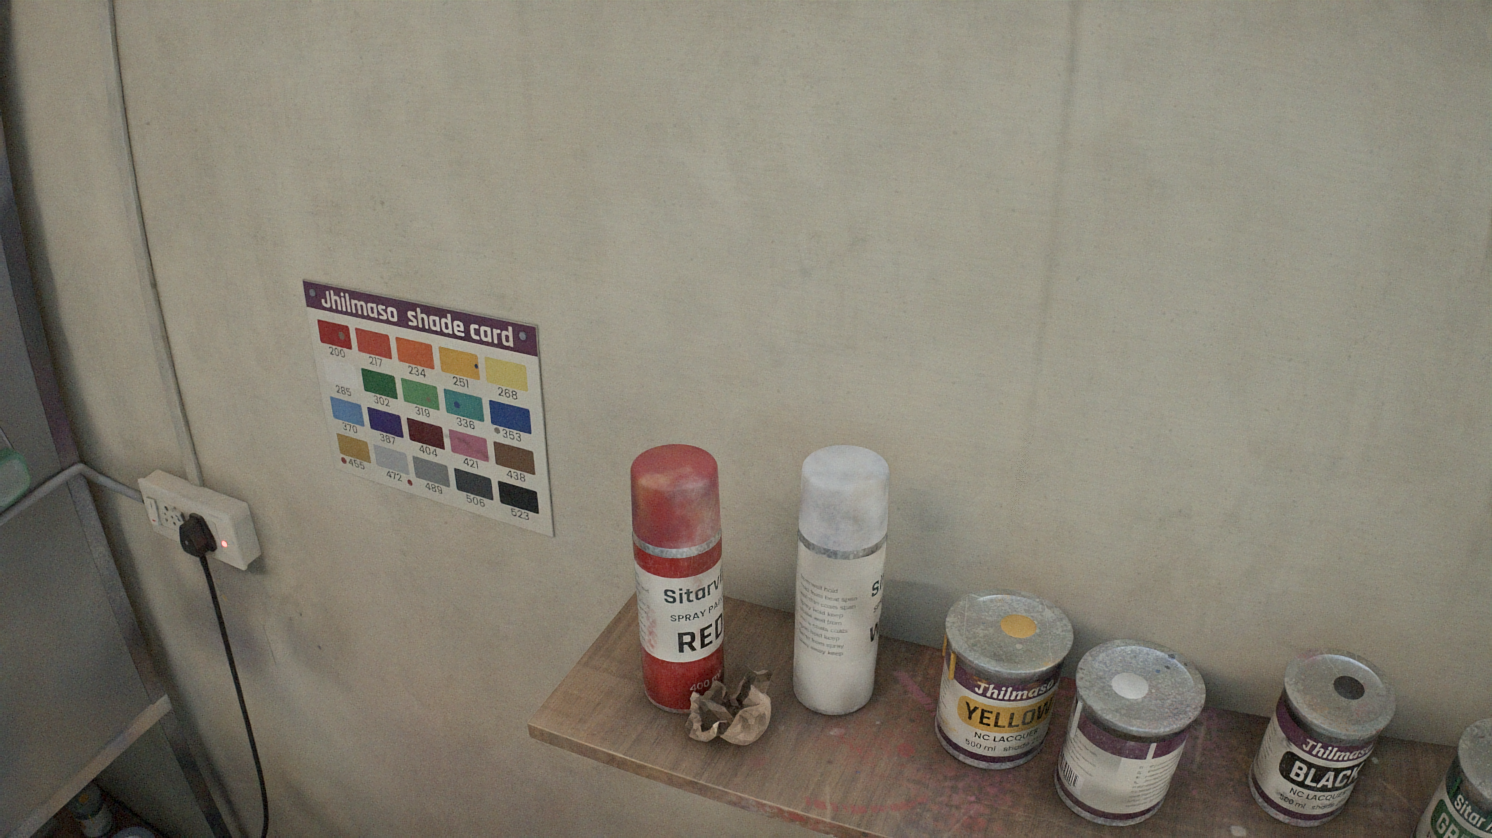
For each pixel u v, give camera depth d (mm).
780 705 831
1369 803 683
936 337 784
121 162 1070
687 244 835
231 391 1166
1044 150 690
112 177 1104
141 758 1886
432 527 1112
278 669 1408
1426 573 692
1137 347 723
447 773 1333
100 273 1193
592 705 830
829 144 751
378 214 951
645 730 805
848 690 804
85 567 1371
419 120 886
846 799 740
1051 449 785
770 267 815
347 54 886
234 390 1162
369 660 1286
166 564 1428
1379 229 612
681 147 799
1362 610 729
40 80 1097
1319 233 633
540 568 1069
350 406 1079
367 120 909
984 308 759
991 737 745
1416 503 675
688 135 792
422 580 1161
